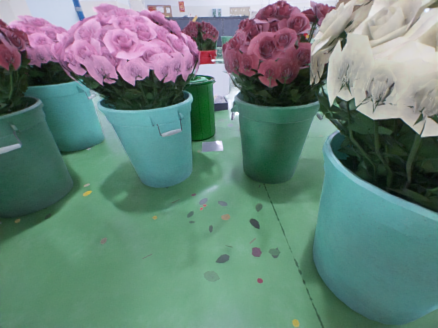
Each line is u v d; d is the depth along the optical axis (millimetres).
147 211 836
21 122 718
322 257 560
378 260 397
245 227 752
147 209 846
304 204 847
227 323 513
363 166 398
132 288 589
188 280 600
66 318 537
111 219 808
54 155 867
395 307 448
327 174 451
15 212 820
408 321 488
